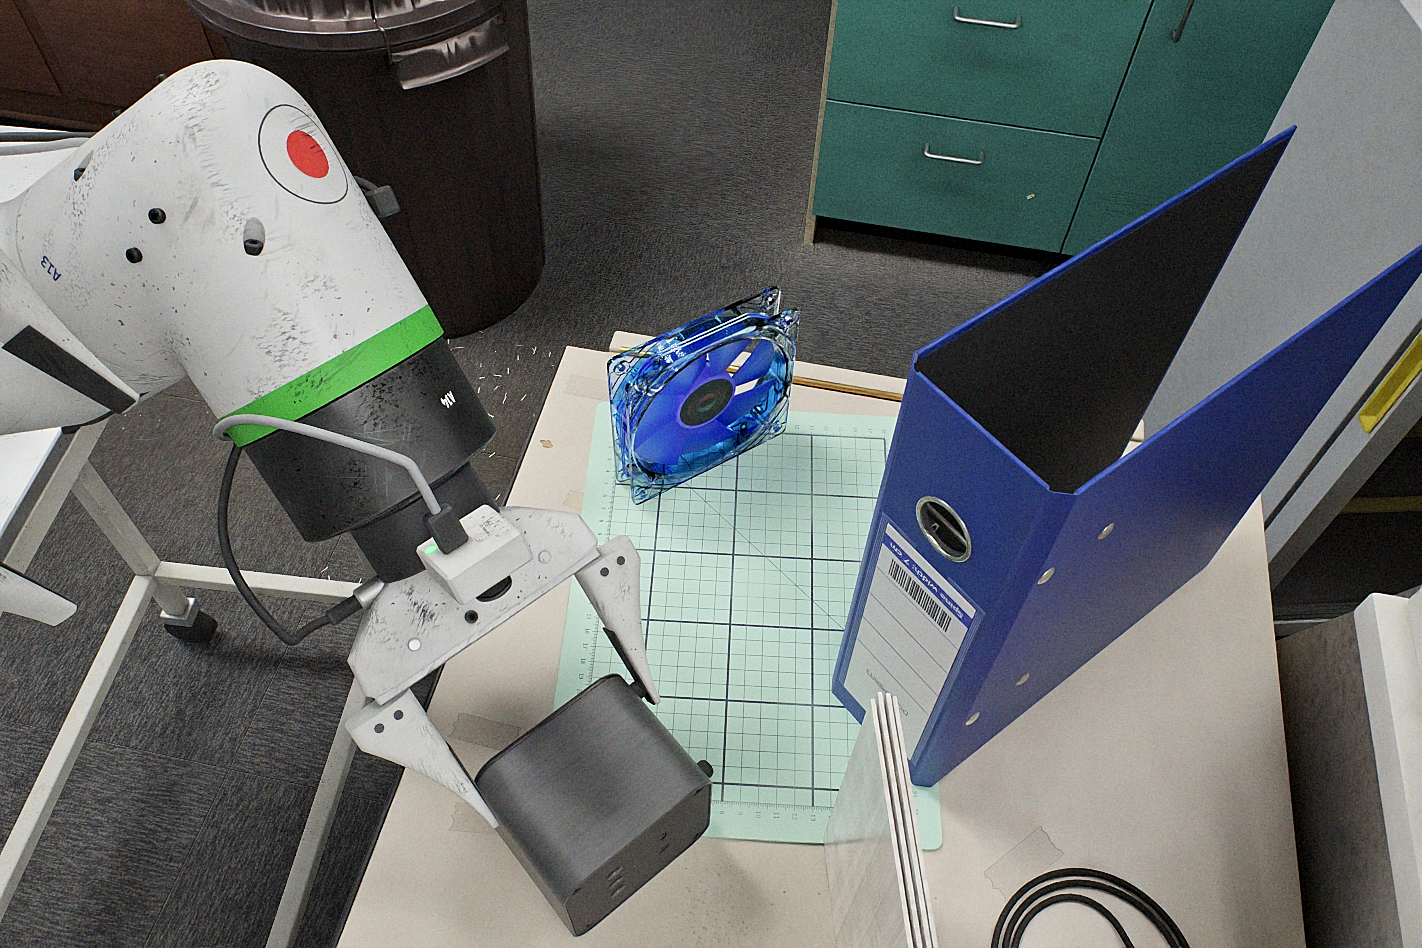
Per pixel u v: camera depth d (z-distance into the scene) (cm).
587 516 72.4
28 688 163.6
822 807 61.5
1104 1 169.3
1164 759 63.8
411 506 49.0
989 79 183.5
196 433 191.6
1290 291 145.2
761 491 73.9
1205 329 167.6
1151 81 178.0
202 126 43.0
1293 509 146.3
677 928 57.9
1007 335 47.1
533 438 76.4
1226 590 70.4
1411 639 35.8
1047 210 201.7
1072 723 65.0
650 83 252.3
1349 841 60.5
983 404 50.7
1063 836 61.1
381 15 150.6
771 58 258.8
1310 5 163.5
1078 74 179.6
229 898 146.8
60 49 209.8
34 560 176.3
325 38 148.8
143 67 209.1
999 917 58.3
